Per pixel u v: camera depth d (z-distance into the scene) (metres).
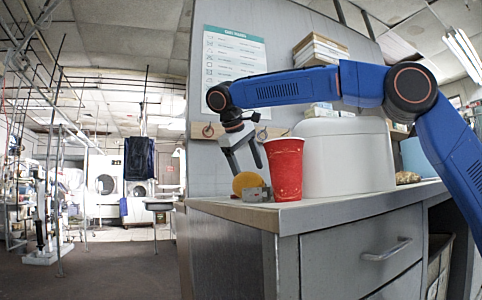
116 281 1.825
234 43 1.175
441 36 2.234
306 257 0.300
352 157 0.430
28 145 5.018
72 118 4.673
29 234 2.991
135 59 2.796
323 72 0.477
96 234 4.027
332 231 0.329
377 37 2.522
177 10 2.026
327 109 1.187
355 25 2.322
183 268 1.161
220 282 0.500
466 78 3.242
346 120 0.445
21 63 2.196
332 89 0.480
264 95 0.561
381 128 0.437
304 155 0.450
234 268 0.416
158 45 2.558
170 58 2.922
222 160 1.033
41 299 1.135
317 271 0.304
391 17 2.096
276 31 1.341
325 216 0.285
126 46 2.445
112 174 5.507
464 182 0.320
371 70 0.436
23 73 1.255
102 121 5.155
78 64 2.613
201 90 1.044
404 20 2.127
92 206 3.767
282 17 1.396
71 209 2.851
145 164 2.273
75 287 1.513
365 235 0.362
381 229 0.386
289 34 1.387
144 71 3.131
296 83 0.514
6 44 1.729
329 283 0.310
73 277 1.721
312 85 0.502
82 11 1.715
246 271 0.364
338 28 1.678
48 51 2.018
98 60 2.648
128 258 2.634
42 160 5.660
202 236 0.665
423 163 0.828
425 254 0.465
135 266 2.342
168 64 3.068
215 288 0.541
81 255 2.490
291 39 1.385
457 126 0.337
